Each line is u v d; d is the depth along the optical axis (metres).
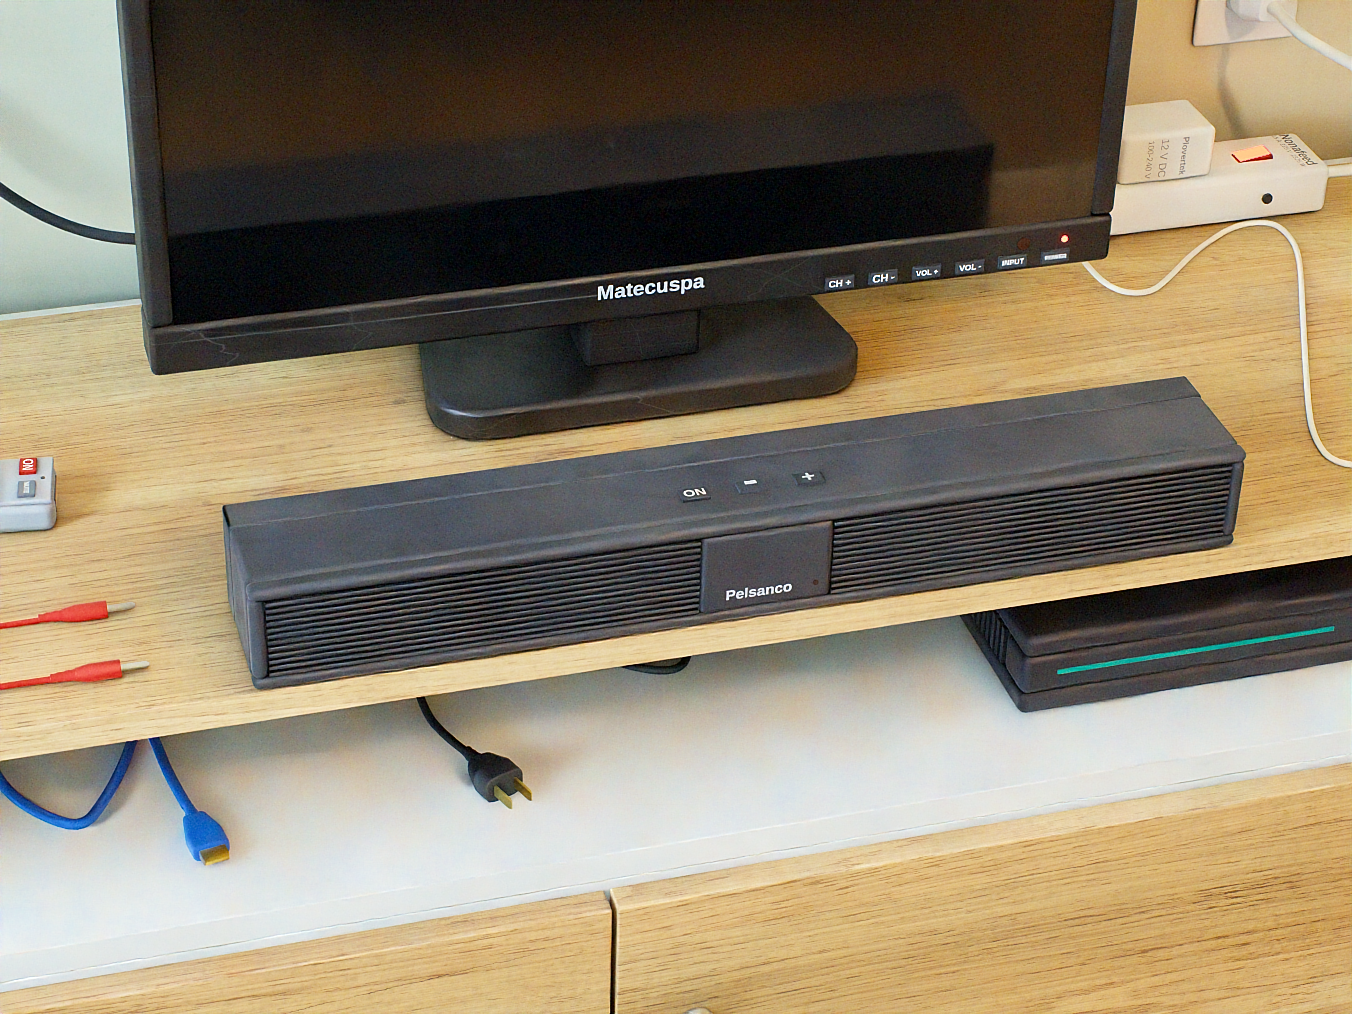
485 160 1.612
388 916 1.594
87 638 1.522
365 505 1.516
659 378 1.702
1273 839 1.717
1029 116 1.693
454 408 1.672
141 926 1.556
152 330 1.610
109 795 1.635
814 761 1.683
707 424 1.704
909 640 1.780
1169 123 1.880
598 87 1.608
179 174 1.567
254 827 1.624
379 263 1.628
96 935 1.549
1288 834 1.719
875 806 1.651
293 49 1.547
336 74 1.561
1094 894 1.701
